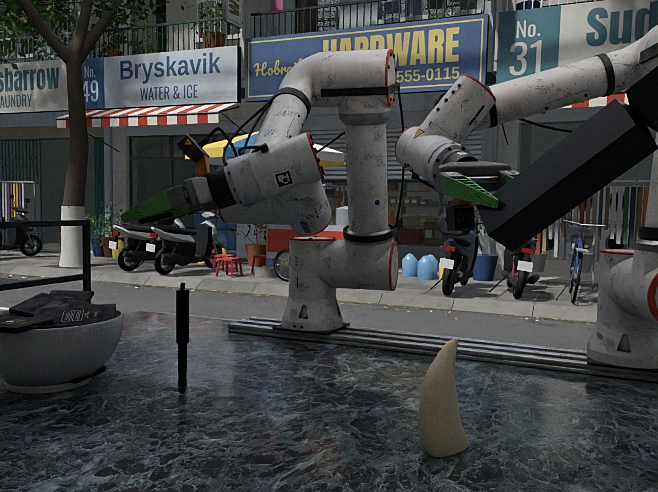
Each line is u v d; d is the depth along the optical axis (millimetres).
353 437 857
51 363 995
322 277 1445
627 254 1174
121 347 1360
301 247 1446
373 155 1341
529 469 766
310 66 1308
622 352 1173
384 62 1266
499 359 1277
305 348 1376
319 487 705
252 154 974
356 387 1090
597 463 790
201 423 902
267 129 1191
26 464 759
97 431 867
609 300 1201
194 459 776
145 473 736
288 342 1433
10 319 1010
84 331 1014
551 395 1068
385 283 1412
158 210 937
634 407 1016
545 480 737
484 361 1289
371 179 1356
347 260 1420
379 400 1020
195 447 814
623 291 1123
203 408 967
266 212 1064
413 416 946
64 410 952
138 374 1151
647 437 885
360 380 1134
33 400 998
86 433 859
